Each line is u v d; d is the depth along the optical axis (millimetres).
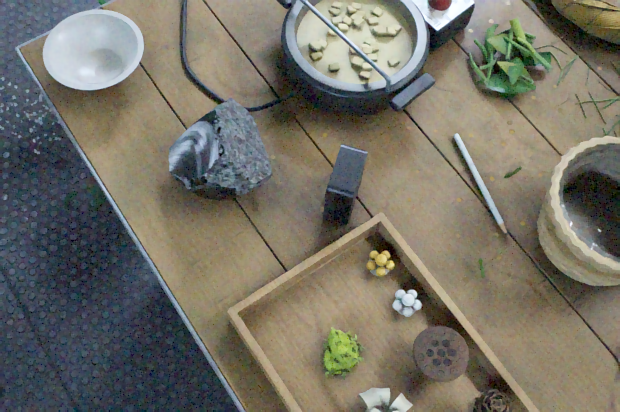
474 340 781
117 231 1838
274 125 930
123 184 892
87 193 1881
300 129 928
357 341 805
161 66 966
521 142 924
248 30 992
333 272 839
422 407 776
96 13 940
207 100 945
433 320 816
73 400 1657
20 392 1663
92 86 890
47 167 1911
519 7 1015
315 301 824
